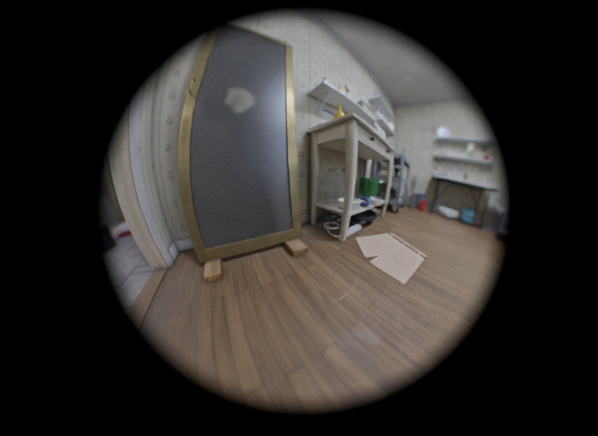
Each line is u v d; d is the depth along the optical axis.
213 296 0.289
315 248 0.665
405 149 1.801
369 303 0.298
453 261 0.332
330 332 0.219
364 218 0.876
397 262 0.471
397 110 1.566
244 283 0.389
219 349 0.126
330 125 0.595
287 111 0.516
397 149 1.970
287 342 0.190
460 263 0.293
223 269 0.438
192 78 0.168
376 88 1.080
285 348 0.172
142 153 0.188
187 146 0.295
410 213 1.290
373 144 0.649
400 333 0.157
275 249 0.644
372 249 0.615
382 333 0.179
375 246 0.641
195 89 0.216
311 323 0.254
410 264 0.431
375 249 0.611
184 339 0.105
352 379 0.082
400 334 0.155
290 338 0.203
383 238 0.720
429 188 1.545
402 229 0.840
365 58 0.638
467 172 0.777
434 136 1.139
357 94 0.903
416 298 0.249
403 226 0.898
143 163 0.206
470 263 0.251
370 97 1.051
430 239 0.617
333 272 0.478
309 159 0.854
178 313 0.166
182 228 0.470
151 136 0.217
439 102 0.739
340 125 0.545
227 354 0.121
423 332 0.126
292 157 0.598
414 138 1.528
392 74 0.750
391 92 1.168
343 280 0.427
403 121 1.576
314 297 0.355
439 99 0.699
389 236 0.733
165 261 0.313
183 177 0.317
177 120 0.280
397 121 1.695
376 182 0.990
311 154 0.811
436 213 1.305
